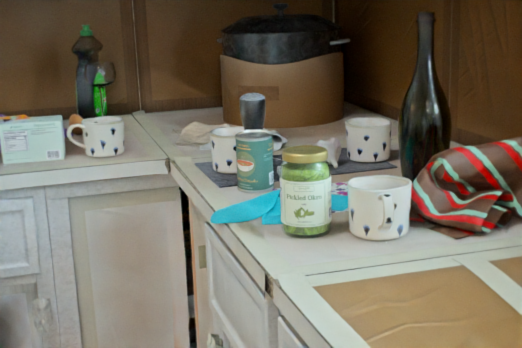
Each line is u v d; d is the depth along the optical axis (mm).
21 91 2246
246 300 1239
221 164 1585
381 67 2161
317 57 2035
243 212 1333
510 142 1228
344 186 1474
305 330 927
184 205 2273
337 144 1618
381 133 1618
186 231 2292
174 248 1847
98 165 1724
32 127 1754
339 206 1341
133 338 1870
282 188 1194
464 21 1727
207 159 1734
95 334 1841
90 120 1838
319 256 1122
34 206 1726
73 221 1768
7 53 2204
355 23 2300
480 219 1163
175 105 2378
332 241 1183
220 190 1484
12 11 2185
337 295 984
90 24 2258
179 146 1879
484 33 1657
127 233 1808
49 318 1761
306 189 1170
